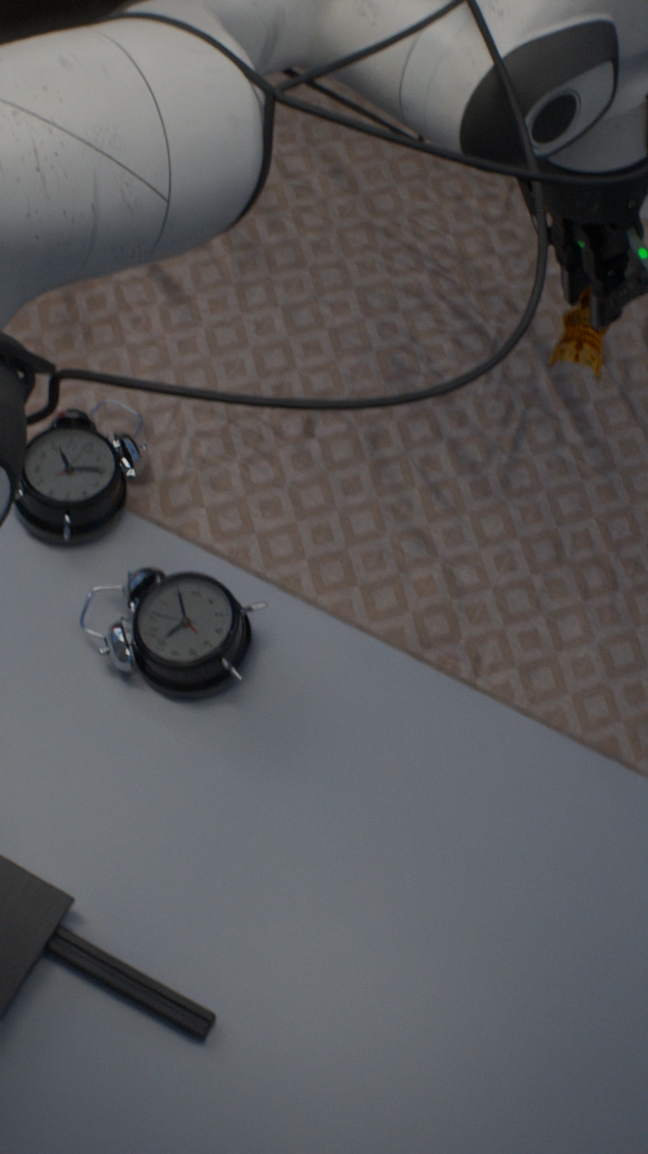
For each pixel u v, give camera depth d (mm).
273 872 1206
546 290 1474
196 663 1222
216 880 1201
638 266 964
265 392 1403
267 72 804
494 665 1294
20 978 1131
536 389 1421
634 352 1447
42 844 1206
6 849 1202
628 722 1278
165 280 1454
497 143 781
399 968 1177
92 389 1395
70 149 589
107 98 599
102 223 612
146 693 1268
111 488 1296
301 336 1433
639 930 1199
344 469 1371
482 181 1532
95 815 1219
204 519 1341
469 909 1201
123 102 603
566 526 1358
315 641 1297
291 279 1462
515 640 1306
